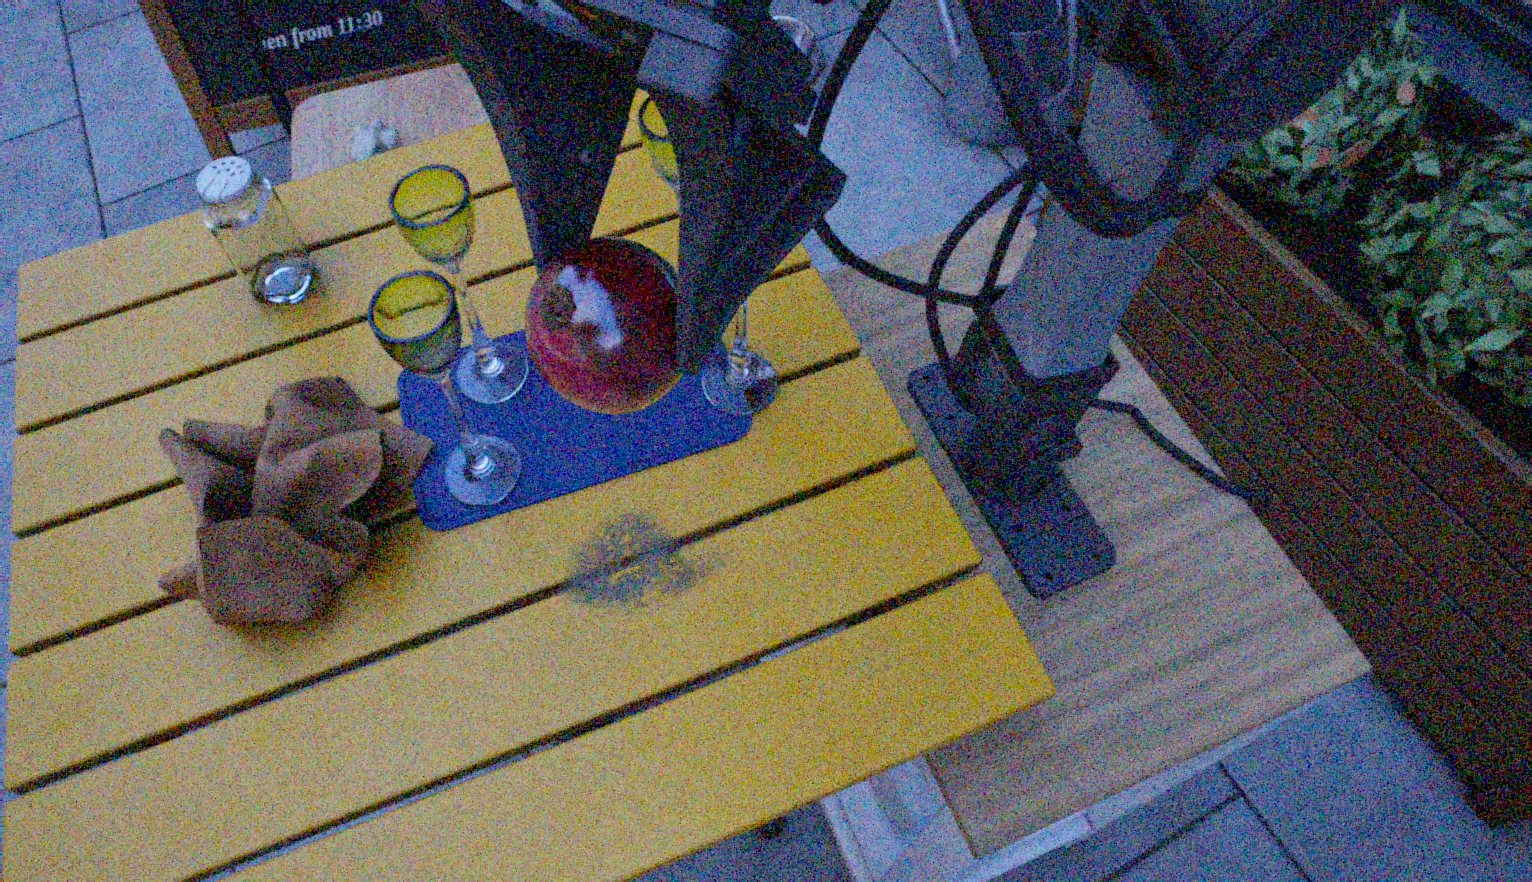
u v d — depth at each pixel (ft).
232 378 2.256
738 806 1.694
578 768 1.744
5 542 4.789
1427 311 3.192
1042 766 1.994
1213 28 1.231
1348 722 3.967
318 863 1.683
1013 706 1.757
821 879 3.778
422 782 1.748
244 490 1.892
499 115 0.965
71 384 2.275
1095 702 2.056
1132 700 2.053
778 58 0.880
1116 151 1.461
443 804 1.724
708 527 1.992
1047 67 6.045
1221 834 3.774
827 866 3.801
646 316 0.986
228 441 1.934
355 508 2.054
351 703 1.831
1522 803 3.545
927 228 5.523
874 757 1.724
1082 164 1.534
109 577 2.001
